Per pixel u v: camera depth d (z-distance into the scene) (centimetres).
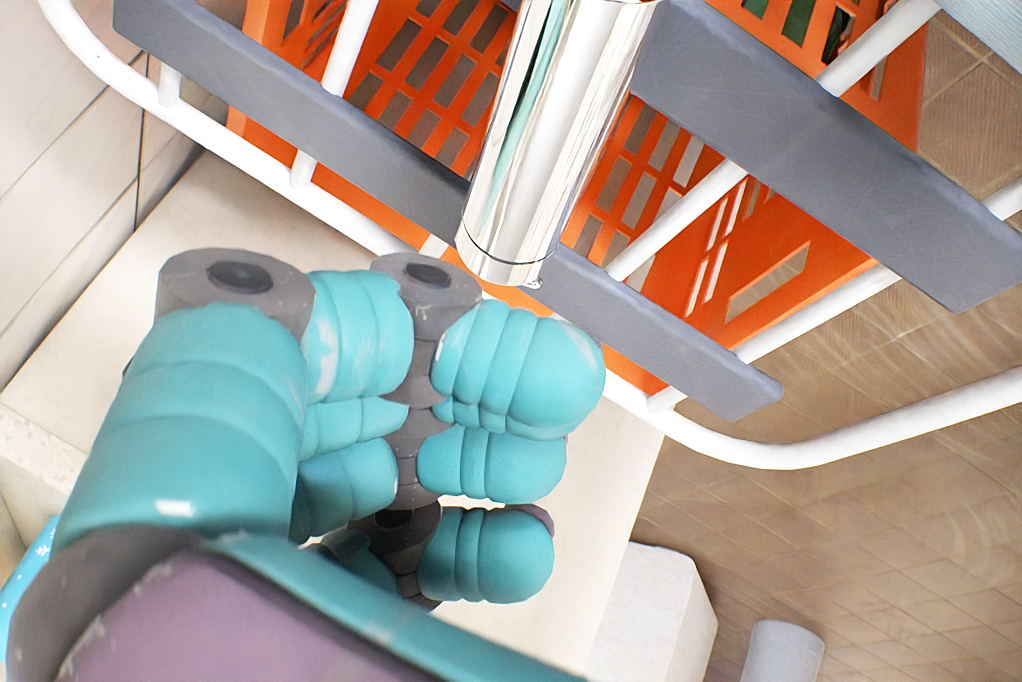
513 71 15.6
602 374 9.3
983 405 21.1
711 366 23.7
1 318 58.7
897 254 18.1
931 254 17.8
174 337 7.0
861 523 197.1
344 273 8.8
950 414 21.9
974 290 18.1
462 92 82.8
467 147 80.7
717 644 294.2
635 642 232.8
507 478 12.0
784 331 22.0
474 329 9.1
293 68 21.6
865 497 188.1
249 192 79.5
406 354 8.8
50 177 53.1
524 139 16.3
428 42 83.5
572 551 78.3
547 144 16.2
